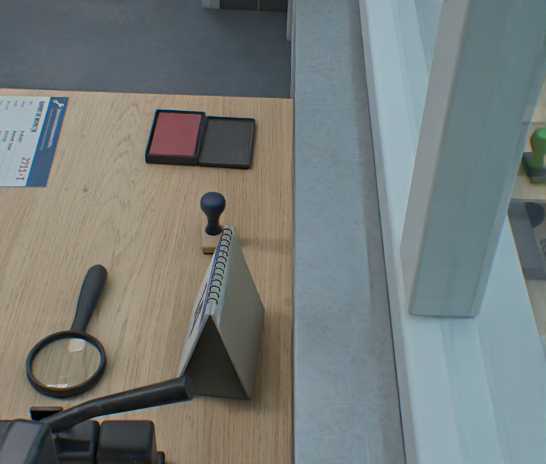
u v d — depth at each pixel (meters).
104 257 1.122
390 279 0.719
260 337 1.031
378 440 0.624
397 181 0.771
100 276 1.075
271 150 1.290
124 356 1.008
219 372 0.993
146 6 3.084
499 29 0.499
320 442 0.622
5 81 2.732
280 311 1.063
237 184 1.232
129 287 1.086
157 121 1.311
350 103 0.921
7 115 1.333
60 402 0.961
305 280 0.735
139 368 0.996
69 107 1.354
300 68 0.967
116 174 1.242
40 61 2.817
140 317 1.051
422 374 0.619
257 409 0.960
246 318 0.988
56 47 2.879
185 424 0.944
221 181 1.236
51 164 1.252
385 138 0.816
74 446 0.822
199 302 0.993
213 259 0.989
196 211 1.190
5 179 1.226
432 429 0.587
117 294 1.077
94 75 2.769
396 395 0.653
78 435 0.831
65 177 1.234
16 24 2.974
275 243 1.149
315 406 0.644
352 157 0.856
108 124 1.325
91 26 2.979
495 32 0.500
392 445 0.622
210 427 0.942
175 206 1.196
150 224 1.169
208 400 0.967
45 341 1.006
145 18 3.026
